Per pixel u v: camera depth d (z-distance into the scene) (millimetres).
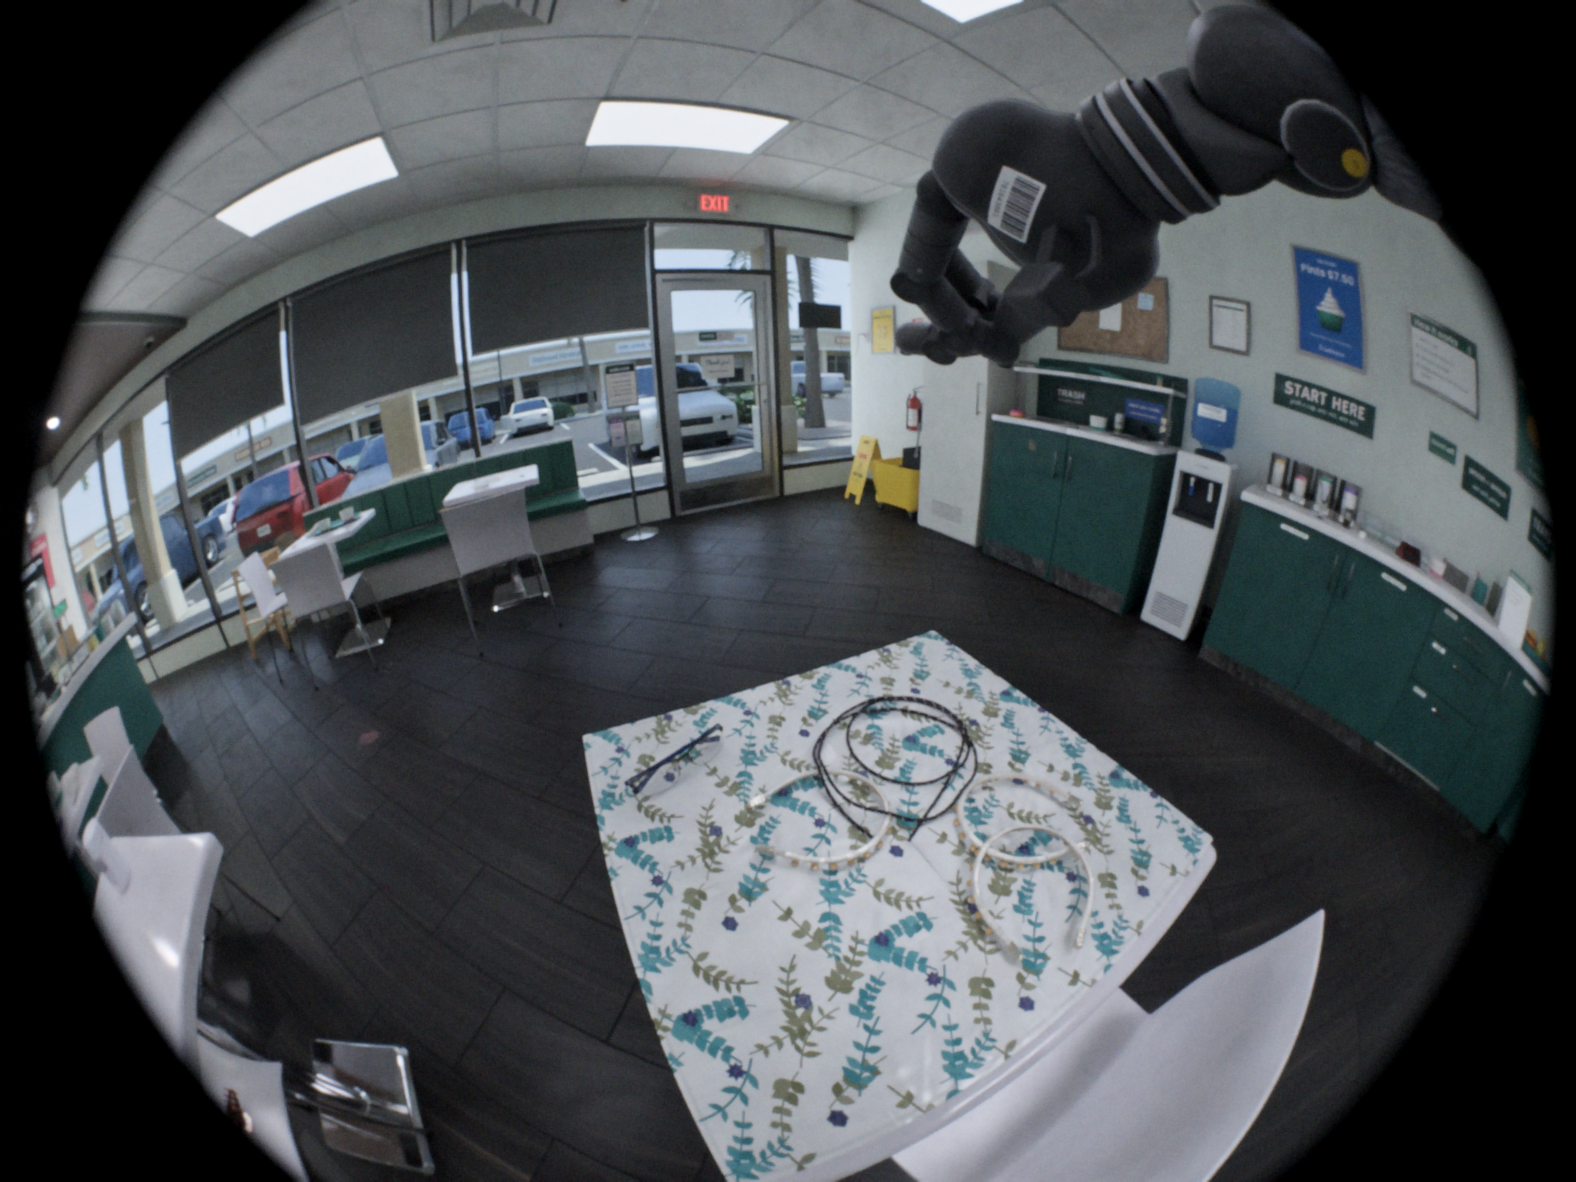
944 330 226
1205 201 75
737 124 1919
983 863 398
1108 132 77
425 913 885
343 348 2090
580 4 594
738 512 4124
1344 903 488
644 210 2858
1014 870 384
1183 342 1802
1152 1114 150
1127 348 2129
